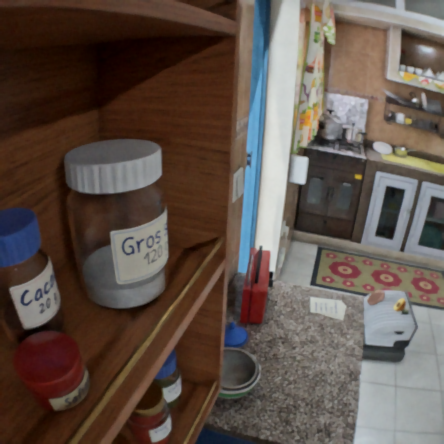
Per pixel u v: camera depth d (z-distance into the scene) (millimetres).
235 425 667
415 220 2736
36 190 289
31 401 193
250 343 898
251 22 826
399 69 2437
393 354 1848
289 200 2398
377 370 1826
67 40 229
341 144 2810
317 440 625
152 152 257
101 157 245
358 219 2945
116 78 326
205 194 352
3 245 196
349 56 2778
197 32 245
